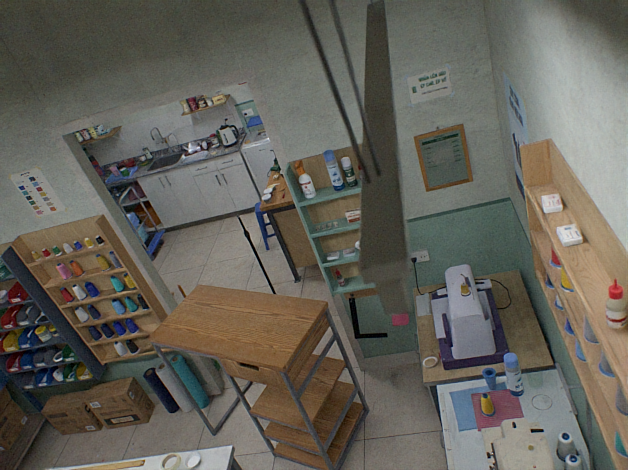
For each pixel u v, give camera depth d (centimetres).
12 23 262.2
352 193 285.4
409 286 336.5
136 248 340.3
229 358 291.5
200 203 636.7
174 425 398.1
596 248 137.5
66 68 273.0
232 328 308.5
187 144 644.8
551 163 168.3
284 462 342.3
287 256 483.2
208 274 558.2
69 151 299.7
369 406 357.0
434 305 301.7
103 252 338.4
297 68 263.8
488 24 240.8
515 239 310.7
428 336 295.7
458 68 258.2
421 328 302.2
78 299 355.7
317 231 305.9
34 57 271.0
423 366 279.7
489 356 264.4
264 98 273.3
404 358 373.0
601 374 131.4
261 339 292.6
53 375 392.3
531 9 154.9
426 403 345.3
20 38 266.1
